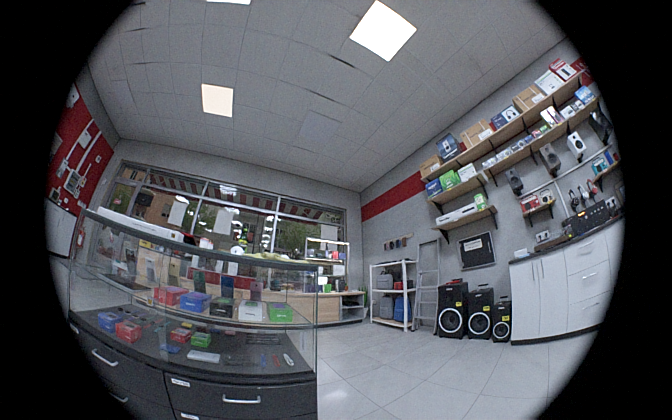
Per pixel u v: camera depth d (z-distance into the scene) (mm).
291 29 1096
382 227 3472
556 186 712
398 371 901
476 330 1062
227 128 2377
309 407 347
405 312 1986
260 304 601
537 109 730
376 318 2538
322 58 1477
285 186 3568
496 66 1007
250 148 2921
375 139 2765
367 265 3638
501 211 1389
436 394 493
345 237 3912
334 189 4195
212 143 2648
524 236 1062
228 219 2811
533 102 727
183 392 173
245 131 2507
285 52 1362
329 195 4051
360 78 1728
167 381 163
